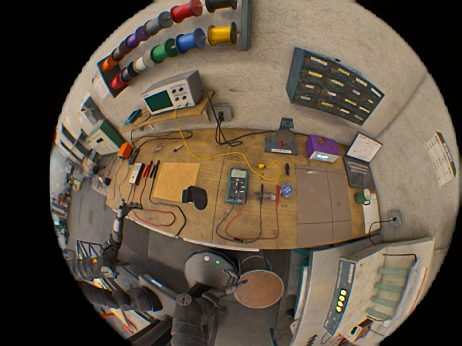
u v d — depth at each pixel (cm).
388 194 50.2
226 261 97.8
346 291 28.4
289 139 65.2
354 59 20.3
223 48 28.0
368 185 62.1
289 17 11.8
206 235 50.1
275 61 34.4
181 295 17.6
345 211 56.3
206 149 68.7
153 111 40.0
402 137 33.4
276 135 63.3
